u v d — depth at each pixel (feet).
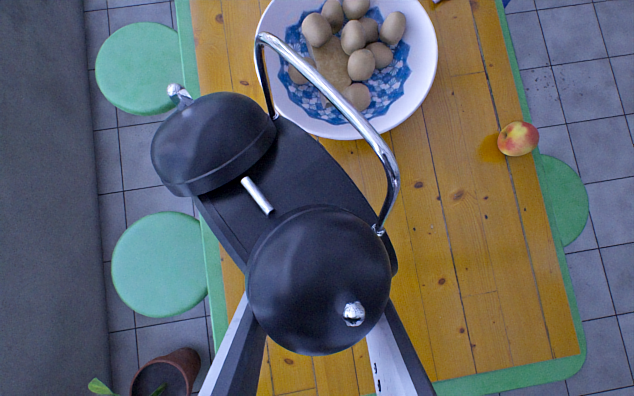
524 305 1.594
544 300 1.600
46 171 3.292
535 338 1.576
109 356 3.783
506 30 1.790
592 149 4.305
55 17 3.775
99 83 2.704
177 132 0.317
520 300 1.597
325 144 1.667
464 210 1.645
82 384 3.322
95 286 3.734
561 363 1.576
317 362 1.533
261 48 0.288
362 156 1.665
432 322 1.571
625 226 4.186
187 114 0.329
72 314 3.336
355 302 0.250
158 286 2.522
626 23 4.553
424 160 1.672
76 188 3.677
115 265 2.524
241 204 0.341
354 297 0.258
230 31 1.730
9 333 2.654
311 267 0.260
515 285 1.605
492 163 1.681
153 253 2.554
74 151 3.739
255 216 0.335
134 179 4.079
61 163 3.511
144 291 2.511
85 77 4.149
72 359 3.246
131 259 2.539
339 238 0.275
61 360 3.114
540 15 4.530
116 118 4.170
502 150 1.608
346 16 1.556
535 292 1.604
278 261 0.266
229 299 1.557
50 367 2.983
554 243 1.649
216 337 1.545
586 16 4.549
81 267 3.563
